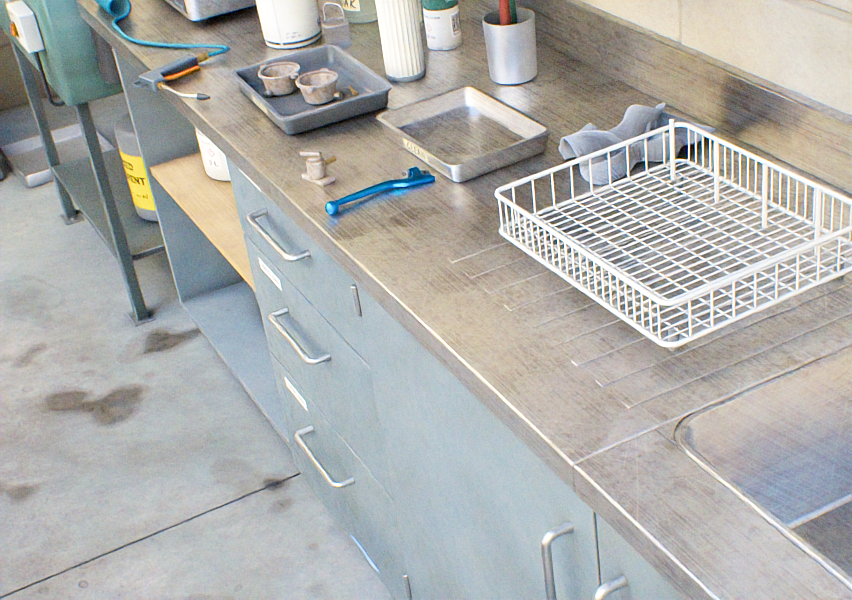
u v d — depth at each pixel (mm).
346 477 2355
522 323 1612
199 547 2710
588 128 2016
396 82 2317
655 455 1369
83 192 3807
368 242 1834
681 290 1628
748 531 1259
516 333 1595
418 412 1858
